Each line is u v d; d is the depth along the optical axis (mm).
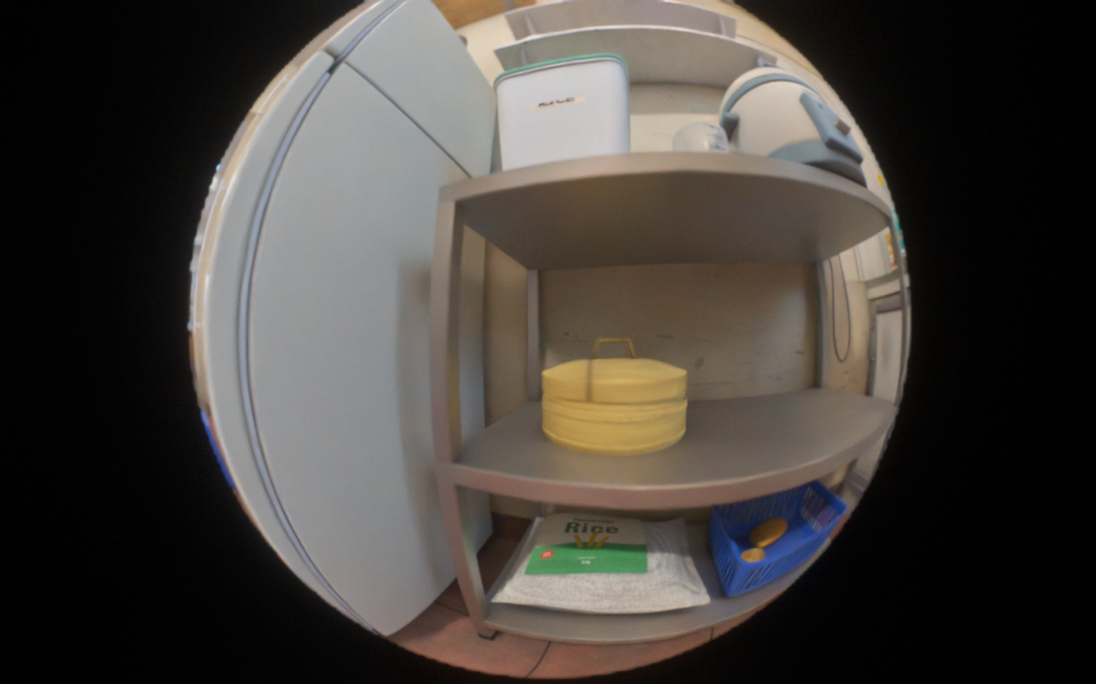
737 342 495
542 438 339
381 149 297
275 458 146
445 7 668
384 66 251
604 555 308
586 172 239
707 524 444
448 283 269
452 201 276
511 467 252
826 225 251
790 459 182
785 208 243
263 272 160
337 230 249
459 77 455
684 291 533
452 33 384
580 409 300
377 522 254
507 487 234
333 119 205
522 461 268
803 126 174
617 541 337
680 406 304
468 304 543
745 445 247
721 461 224
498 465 256
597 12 493
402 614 198
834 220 228
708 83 524
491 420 621
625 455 274
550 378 338
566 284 600
